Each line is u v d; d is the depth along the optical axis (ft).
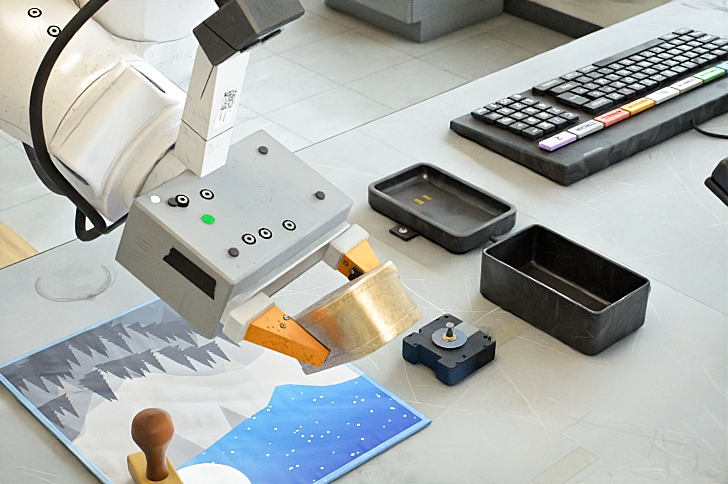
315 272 3.738
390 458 3.043
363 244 2.499
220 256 2.250
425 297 3.630
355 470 3.006
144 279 2.348
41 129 2.232
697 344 3.445
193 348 3.393
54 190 2.816
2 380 3.270
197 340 3.424
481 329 3.498
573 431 3.132
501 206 3.965
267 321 2.262
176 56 2.646
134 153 2.362
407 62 12.533
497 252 3.621
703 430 3.139
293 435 3.093
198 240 2.259
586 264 3.603
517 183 4.207
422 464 3.026
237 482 2.950
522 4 13.448
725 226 3.979
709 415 3.188
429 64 12.495
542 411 3.197
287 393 3.232
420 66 12.453
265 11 2.134
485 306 3.593
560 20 13.130
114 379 3.277
